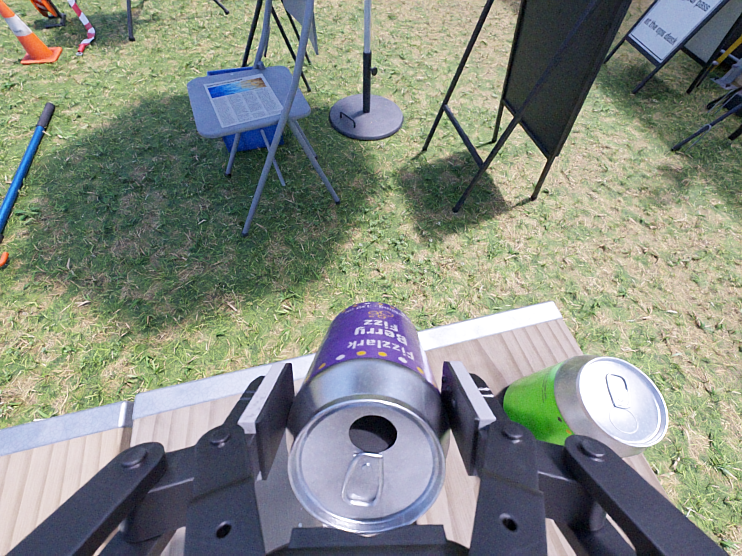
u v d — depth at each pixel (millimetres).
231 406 277
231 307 1117
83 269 1170
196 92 1024
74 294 1116
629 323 1156
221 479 66
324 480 103
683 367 1077
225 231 1294
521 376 303
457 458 264
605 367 198
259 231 1276
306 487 104
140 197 1370
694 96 2023
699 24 1708
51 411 918
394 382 102
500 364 308
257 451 88
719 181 1588
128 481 66
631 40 2051
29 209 1289
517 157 1617
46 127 1577
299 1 888
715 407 1011
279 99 1025
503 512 55
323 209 1382
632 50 2368
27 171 1421
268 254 1244
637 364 1075
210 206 1361
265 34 1051
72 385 958
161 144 1560
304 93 1858
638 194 1527
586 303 1192
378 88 1908
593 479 67
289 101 913
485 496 58
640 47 1995
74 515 59
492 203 1450
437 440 96
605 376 195
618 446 178
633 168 1631
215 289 1127
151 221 1304
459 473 259
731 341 1137
